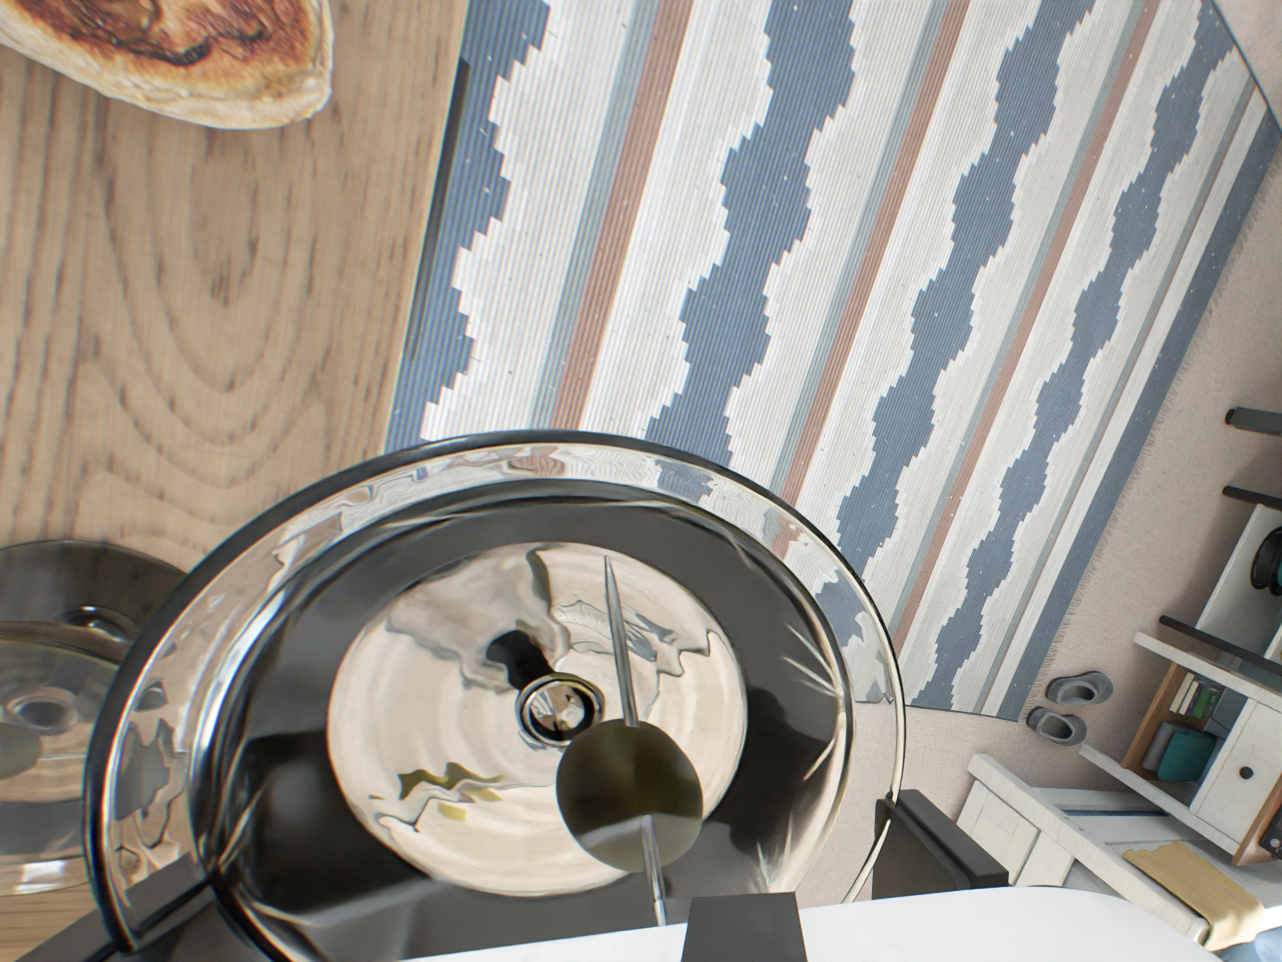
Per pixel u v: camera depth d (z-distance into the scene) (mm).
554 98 822
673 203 937
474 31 761
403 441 876
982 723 1841
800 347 1122
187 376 269
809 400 1169
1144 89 1296
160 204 248
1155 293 1536
